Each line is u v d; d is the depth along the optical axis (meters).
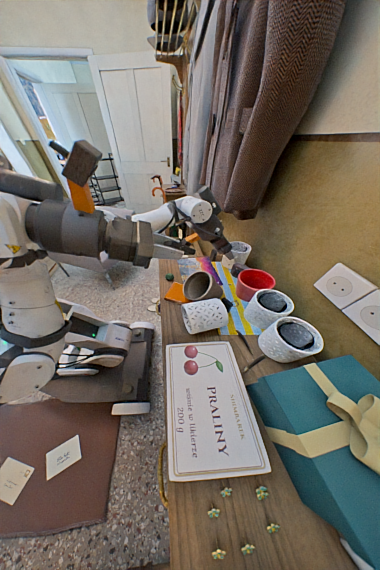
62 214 0.201
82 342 0.576
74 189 0.189
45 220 0.194
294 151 0.422
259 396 0.298
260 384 0.278
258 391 0.298
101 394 0.867
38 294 0.234
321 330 0.392
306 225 0.407
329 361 0.281
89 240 0.217
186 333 0.447
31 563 0.600
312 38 0.261
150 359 1.153
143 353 1.011
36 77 2.585
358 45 0.276
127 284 1.751
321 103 0.344
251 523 0.226
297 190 0.423
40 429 0.875
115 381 0.913
